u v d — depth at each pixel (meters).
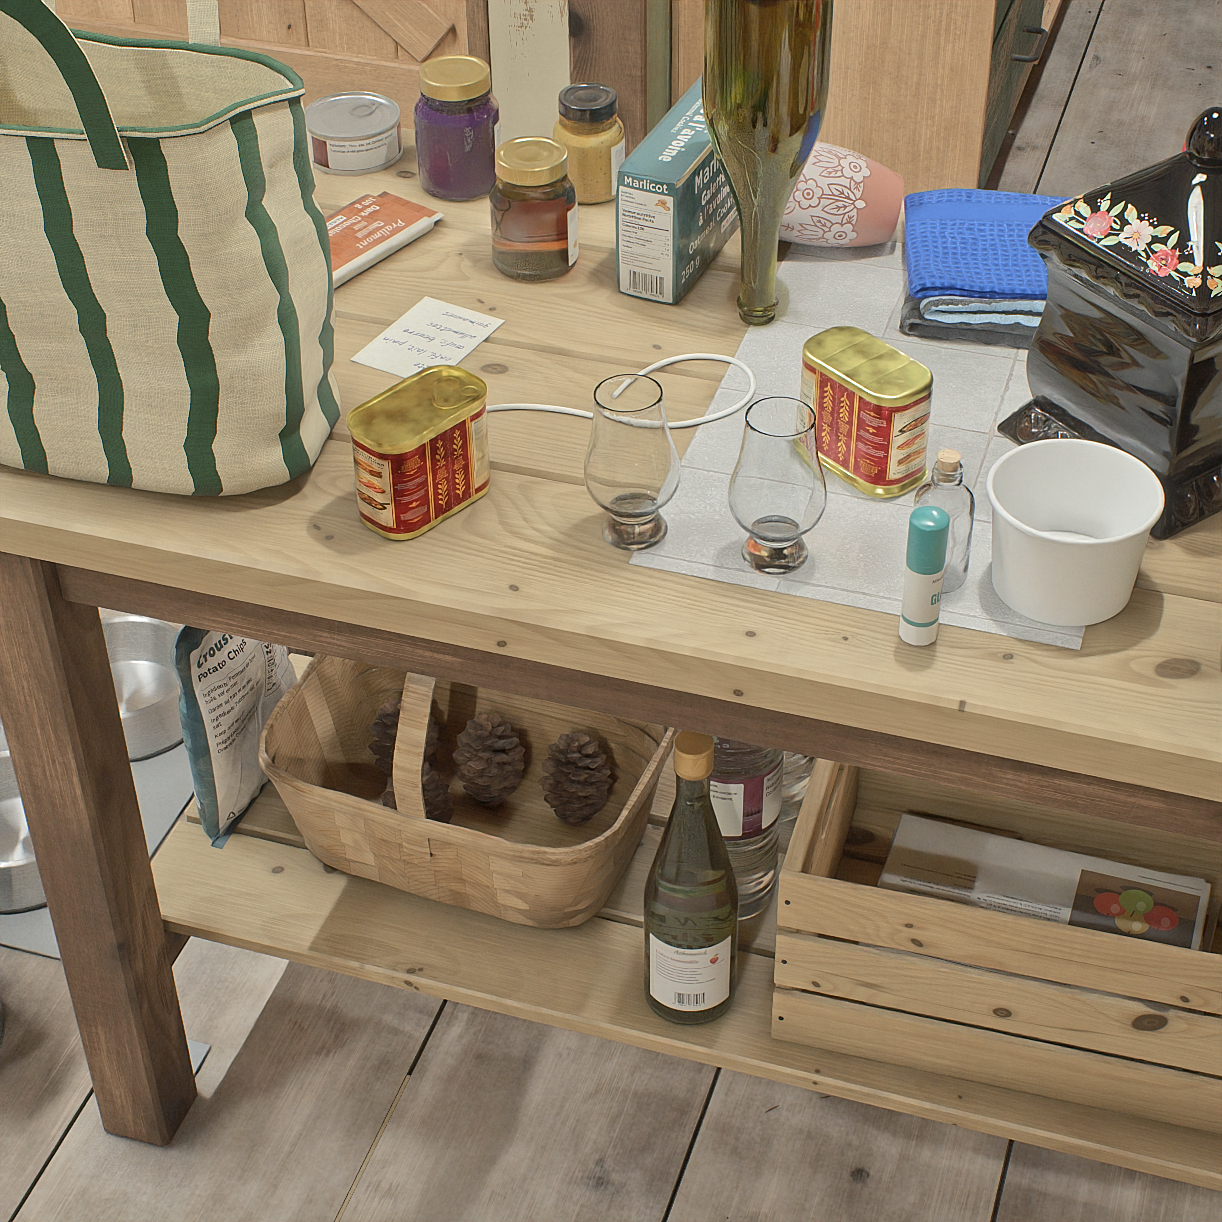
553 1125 2.109
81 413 1.539
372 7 3.175
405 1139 2.098
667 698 1.556
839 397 1.546
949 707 1.401
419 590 1.492
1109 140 3.603
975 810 2.065
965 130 3.089
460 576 1.503
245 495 1.576
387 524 1.525
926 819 2.037
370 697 2.150
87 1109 2.130
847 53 3.074
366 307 1.768
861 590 1.485
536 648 1.482
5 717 1.767
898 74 3.069
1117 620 1.459
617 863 1.971
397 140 1.944
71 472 1.577
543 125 3.133
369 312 1.762
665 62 3.148
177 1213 2.038
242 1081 2.153
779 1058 1.877
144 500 1.573
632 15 2.984
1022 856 1.999
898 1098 1.845
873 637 1.449
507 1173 2.067
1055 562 1.417
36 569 1.652
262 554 1.524
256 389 1.503
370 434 1.493
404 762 1.882
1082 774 1.480
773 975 1.947
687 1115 2.116
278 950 1.985
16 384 1.537
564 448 1.616
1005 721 1.394
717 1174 2.063
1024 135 3.620
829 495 1.567
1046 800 1.504
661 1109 2.122
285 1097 2.138
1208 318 1.422
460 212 1.883
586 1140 2.095
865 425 1.536
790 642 1.446
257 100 1.400
